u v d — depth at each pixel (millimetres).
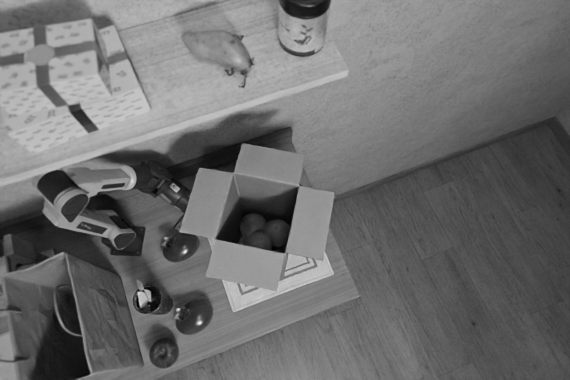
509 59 1386
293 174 879
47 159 601
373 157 1789
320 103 1178
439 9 977
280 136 1230
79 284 847
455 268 2059
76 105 565
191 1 692
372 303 1991
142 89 622
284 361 1891
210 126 1072
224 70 631
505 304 1998
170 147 1092
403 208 2172
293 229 833
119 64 592
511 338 1942
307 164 1574
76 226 863
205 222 838
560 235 2130
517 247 2103
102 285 968
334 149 1537
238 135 1170
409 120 1552
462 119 1770
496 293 2017
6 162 599
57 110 563
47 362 862
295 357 1898
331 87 1120
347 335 1936
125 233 1015
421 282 2031
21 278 873
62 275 939
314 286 1131
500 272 2055
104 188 856
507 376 1882
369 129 1487
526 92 1760
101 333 865
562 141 2311
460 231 2130
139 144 1024
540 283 2038
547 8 1169
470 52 1235
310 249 818
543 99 1943
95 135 617
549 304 2002
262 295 1119
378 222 2142
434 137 1852
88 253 1155
